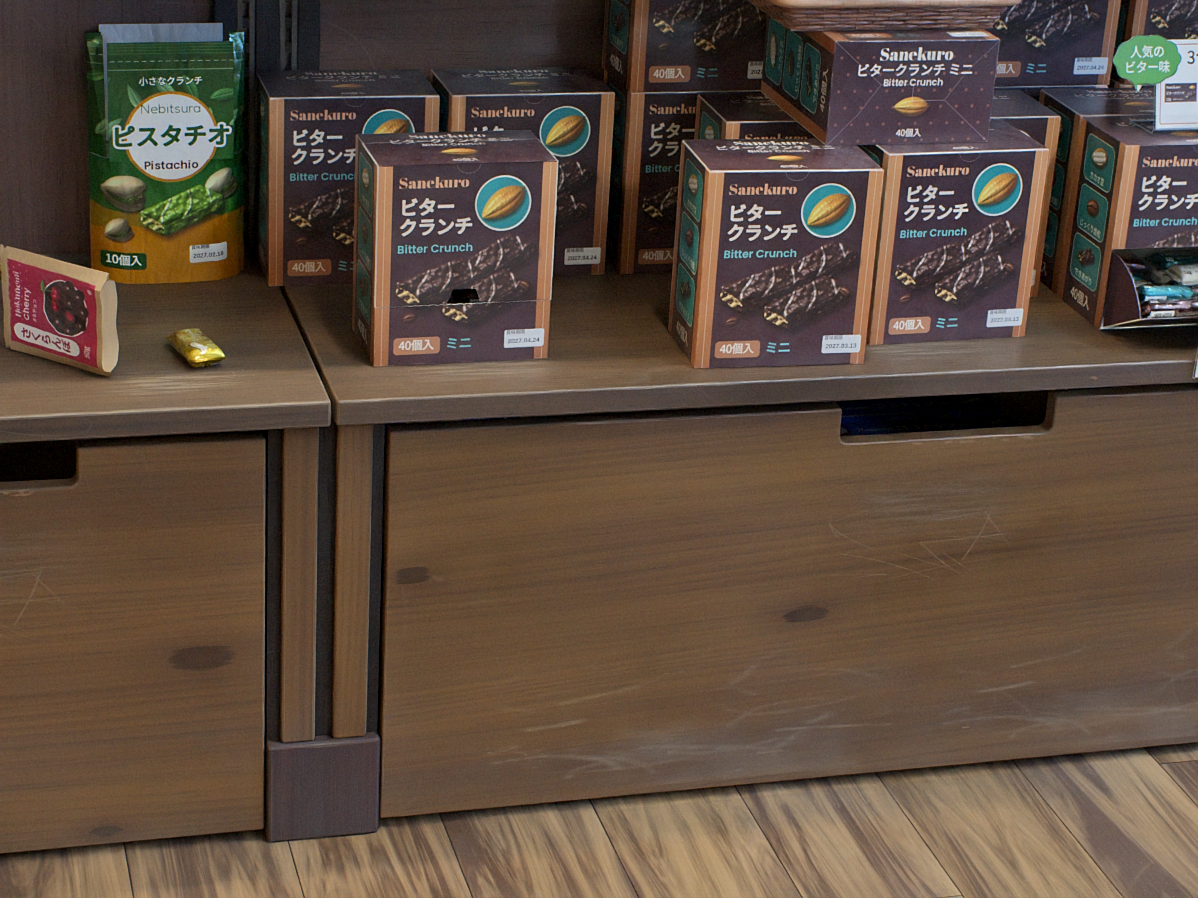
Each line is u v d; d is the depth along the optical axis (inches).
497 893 91.10
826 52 91.03
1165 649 101.15
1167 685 101.90
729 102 96.53
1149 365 94.27
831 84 90.78
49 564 86.75
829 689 97.55
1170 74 95.33
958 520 96.03
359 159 89.23
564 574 92.35
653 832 95.56
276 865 91.97
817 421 92.64
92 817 91.13
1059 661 99.97
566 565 92.23
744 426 91.90
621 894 91.51
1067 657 100.00
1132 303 94.62
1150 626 100.49
